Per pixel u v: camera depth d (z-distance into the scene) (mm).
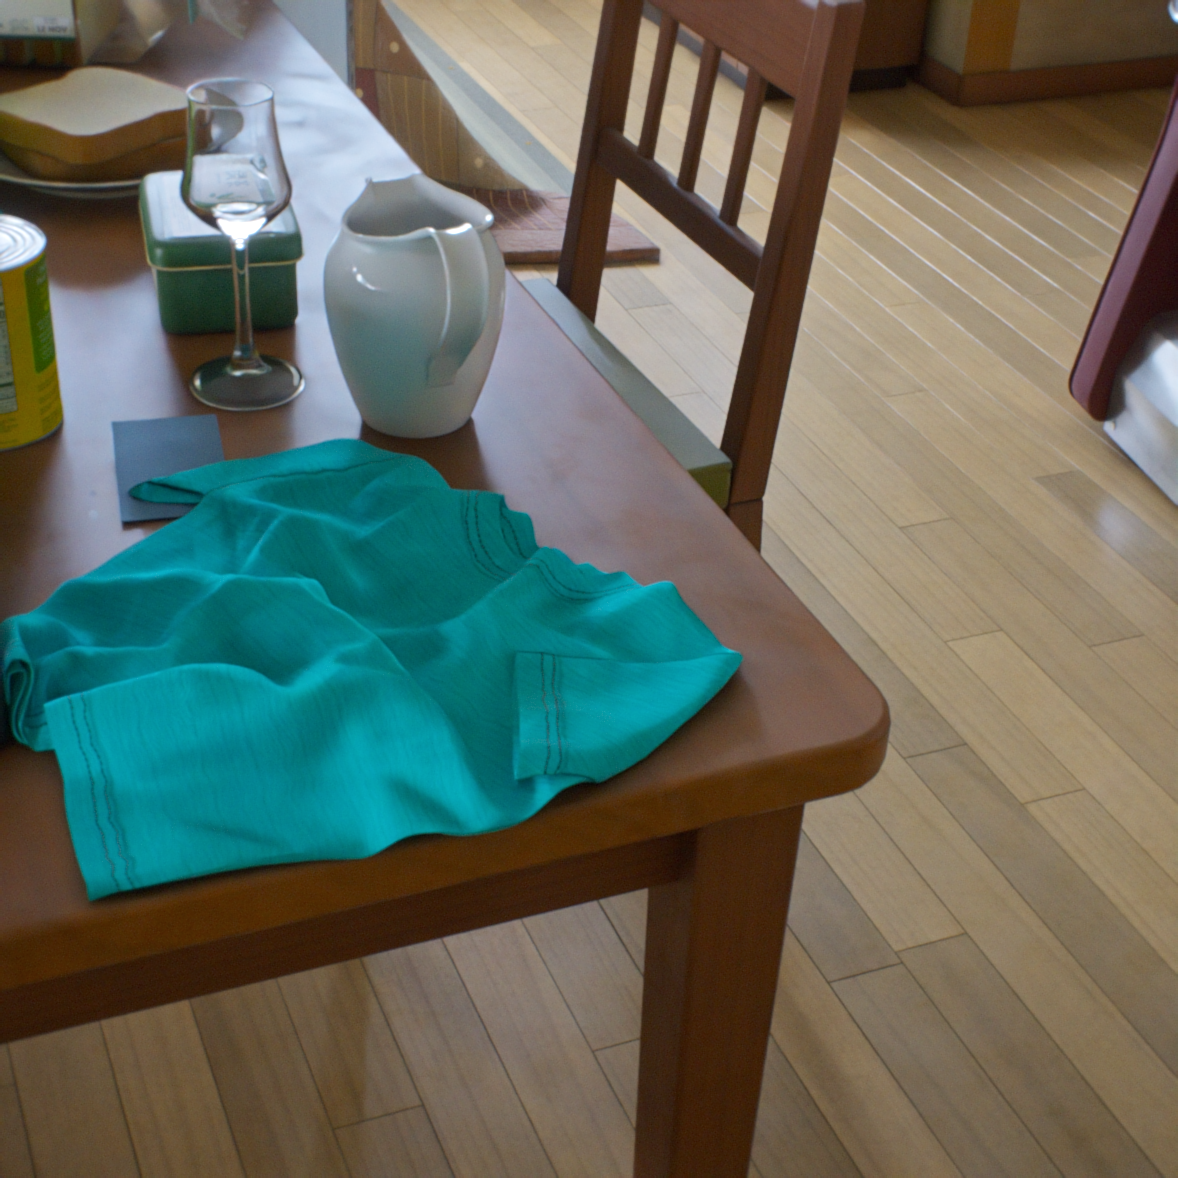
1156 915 1818
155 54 1592
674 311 2889
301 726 809
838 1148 1566
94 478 1015
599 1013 1679
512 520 969
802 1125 1584
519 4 4153
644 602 912
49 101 1348
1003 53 3705
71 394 1092
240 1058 1617
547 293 1884
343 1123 1564
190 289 1142
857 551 2341
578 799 812
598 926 1770
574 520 1002
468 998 1687
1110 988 1734
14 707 816
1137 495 2487
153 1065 1606
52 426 1052
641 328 2834
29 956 739
